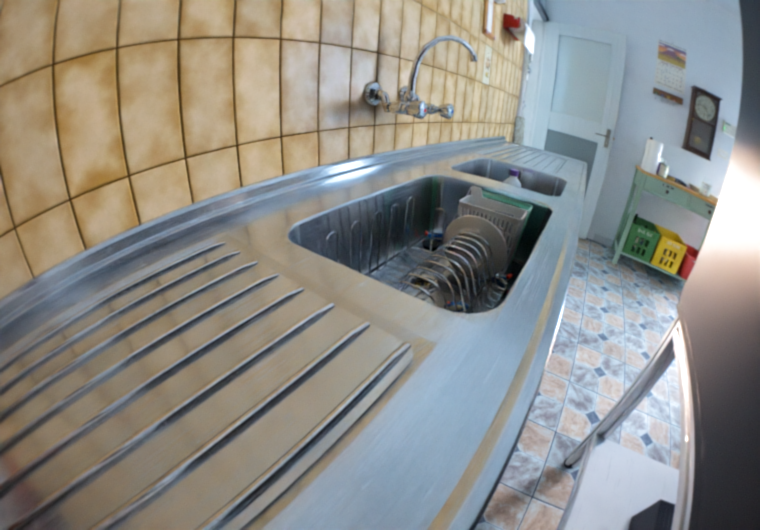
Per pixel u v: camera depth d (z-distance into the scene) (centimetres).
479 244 56.7
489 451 17.4
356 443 18.2
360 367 24.6
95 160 28.0
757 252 21.8
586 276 198.1
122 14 20.3
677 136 167.0
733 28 72.7
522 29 115.5
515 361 24.8
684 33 114.8
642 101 174.8
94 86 23.0
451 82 98.8
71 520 8.2
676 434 85.5
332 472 16.3
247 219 47.7
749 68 18.0
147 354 22.8
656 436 87.6
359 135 72.5
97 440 14.4
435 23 77.0
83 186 27.7
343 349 26.2
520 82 170.3
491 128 149.7
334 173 68.2
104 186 30.7
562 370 124.5
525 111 245.3
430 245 71.8
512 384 22.6
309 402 21.3
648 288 189.3
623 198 223.7
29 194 20.4
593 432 75.9
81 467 12.0
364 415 20.6
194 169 42.6
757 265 21.4
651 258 199.3
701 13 90.0
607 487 56.9
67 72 18.4
